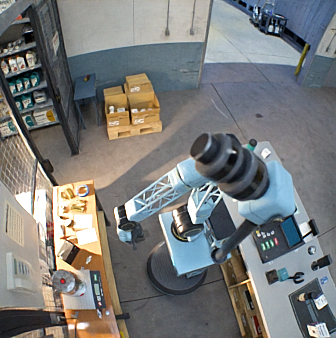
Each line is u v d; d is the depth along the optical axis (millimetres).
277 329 1208
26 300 863
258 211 543
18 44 2173
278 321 1246
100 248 1578
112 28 2825
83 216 1712
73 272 1263
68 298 1277
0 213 890
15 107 1234
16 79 2543
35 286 912
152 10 2731
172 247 1156
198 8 2826
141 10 2692
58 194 1806
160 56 3447
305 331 1181
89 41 2890
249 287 1656
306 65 4200
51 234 2162
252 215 566
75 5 2327
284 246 1525
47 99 3145
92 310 1299
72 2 2276
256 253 1581
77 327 1200
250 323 1645
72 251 1447
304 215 1768
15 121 1270
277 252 1513
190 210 1048
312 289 1368
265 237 1599
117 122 3252
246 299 1764
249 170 478
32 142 1536
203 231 1214
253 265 1526
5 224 913
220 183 542
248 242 1633
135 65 3477
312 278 1427
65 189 1838
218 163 454
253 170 478
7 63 2361
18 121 1306
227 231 1074
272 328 1217
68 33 2656
